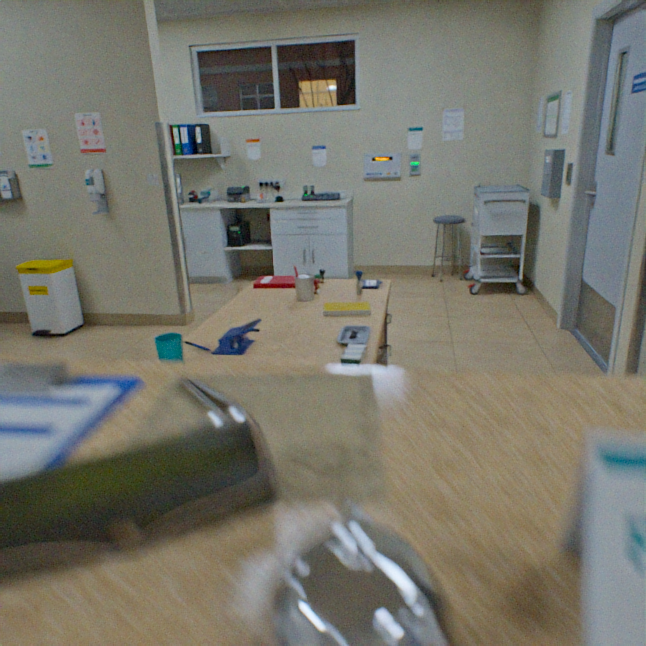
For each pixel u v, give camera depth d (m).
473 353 3.635
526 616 0.240
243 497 0.306
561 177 4.049
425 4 5.092
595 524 0.216
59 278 4.222
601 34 3.393
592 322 3.619
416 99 5.366
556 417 0.408
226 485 0.295
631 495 0.213
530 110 5.229
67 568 0.278
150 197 4.154
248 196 5.782
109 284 4.459
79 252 4.410
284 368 0.519
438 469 0.349
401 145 5.528
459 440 0.382
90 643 0.235
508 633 0.232
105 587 0.265
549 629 0.233
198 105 5.804
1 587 0.268
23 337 4.329
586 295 3.756
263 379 0.494
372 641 0.188
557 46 4.299
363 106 5.470
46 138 4.137
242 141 5.787
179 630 0.240
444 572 0.266
